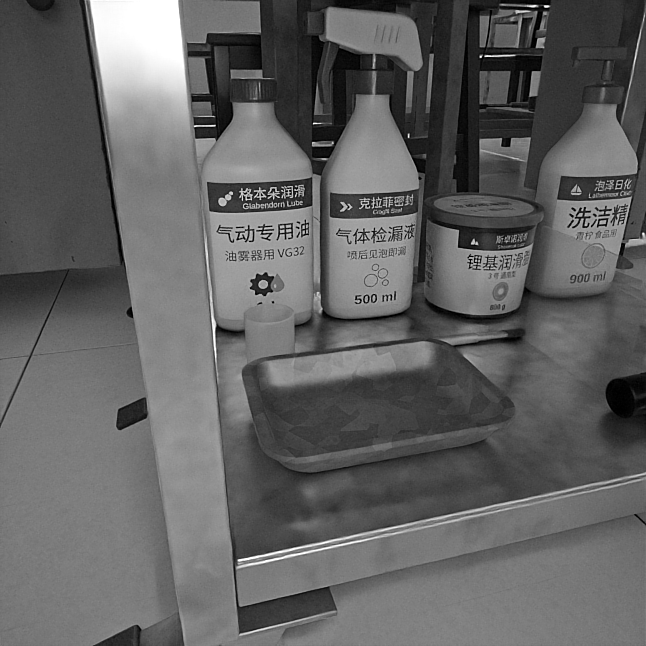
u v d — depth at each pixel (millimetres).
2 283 1060
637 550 472
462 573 450
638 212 1109
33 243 828
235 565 266
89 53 761
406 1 878
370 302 509
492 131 2097
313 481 314
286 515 289
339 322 512
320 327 502
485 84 4456
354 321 514
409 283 520
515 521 306
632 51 546
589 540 482
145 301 200
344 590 435
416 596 430
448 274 513
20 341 834
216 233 453
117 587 437
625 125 571
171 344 210
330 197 472
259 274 468
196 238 196
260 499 300
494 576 448
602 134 509
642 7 529
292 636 400
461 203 528
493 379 418
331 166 470
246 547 270
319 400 383
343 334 489
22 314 926
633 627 407
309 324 508
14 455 586
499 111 2519
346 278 496
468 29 999
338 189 466
